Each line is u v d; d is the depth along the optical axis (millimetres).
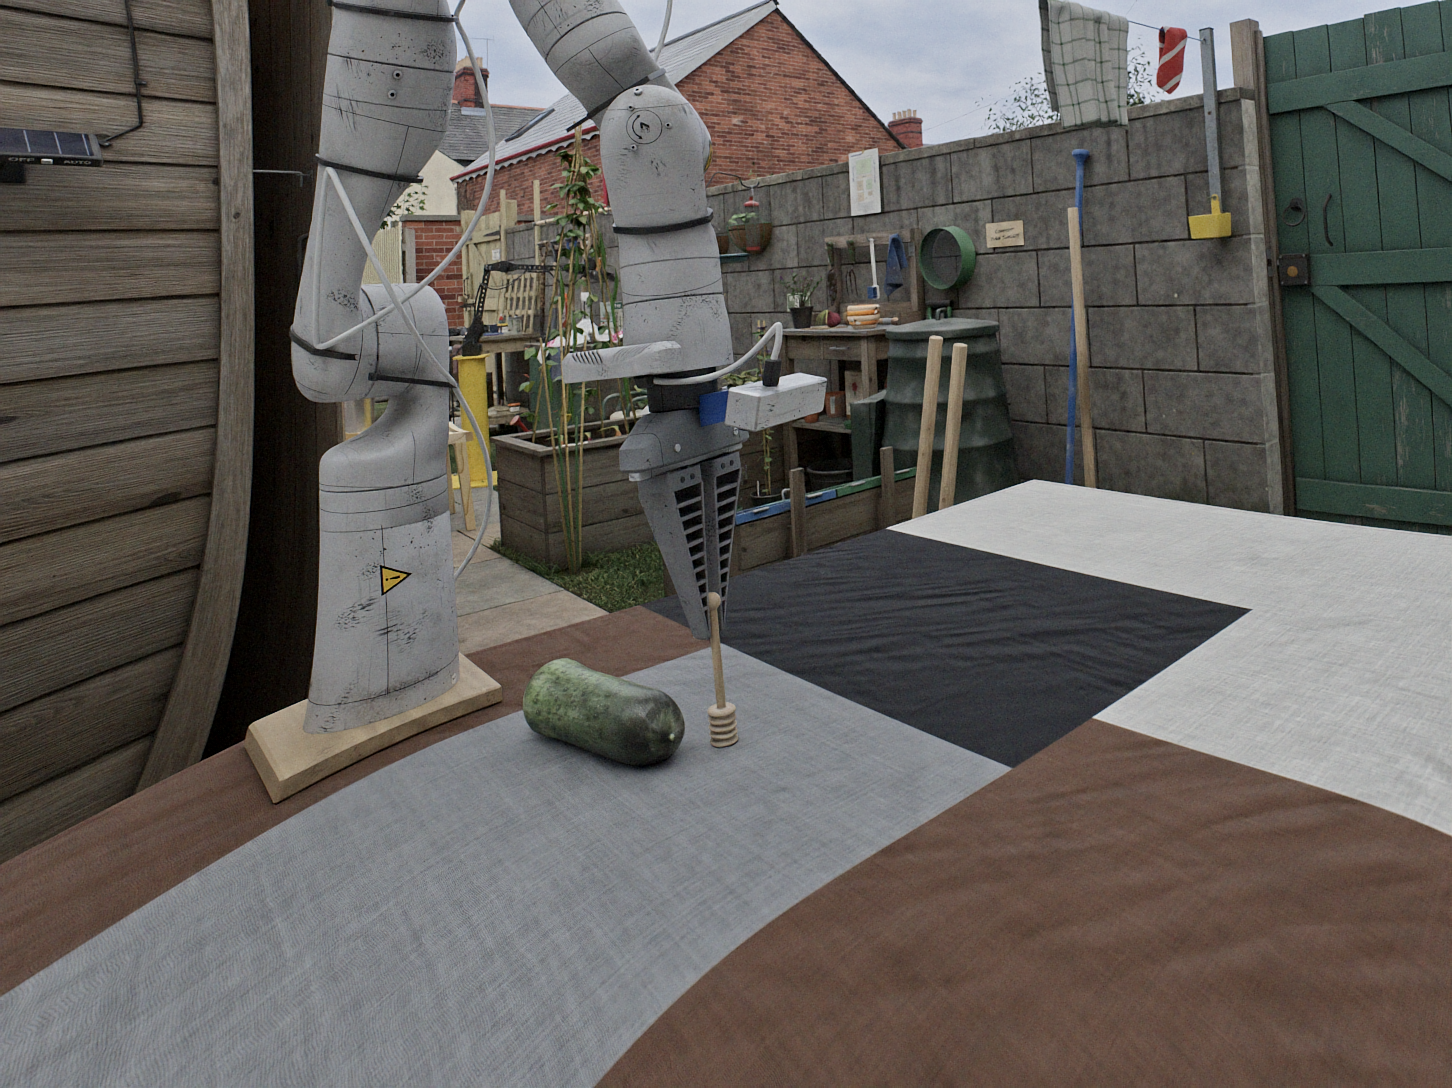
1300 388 2995
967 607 892
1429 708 620
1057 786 563
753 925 446
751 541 2524
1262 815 513
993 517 1213
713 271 660
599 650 815
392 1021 445
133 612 1567
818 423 4047
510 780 592
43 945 578
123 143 1575
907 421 3241
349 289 657
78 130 1552
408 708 672
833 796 563
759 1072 380
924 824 527
